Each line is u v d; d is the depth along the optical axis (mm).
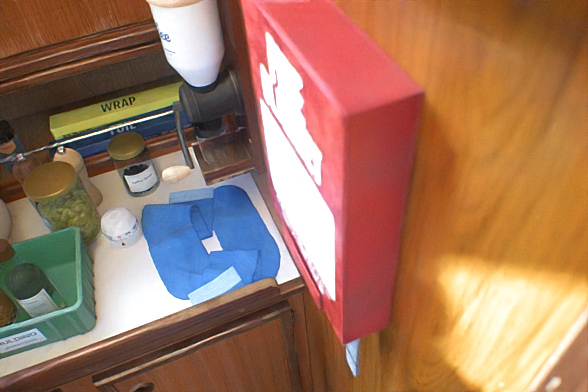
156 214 966
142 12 896
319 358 956
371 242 353
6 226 898
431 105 267
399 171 308
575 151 181
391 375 513
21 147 1034
